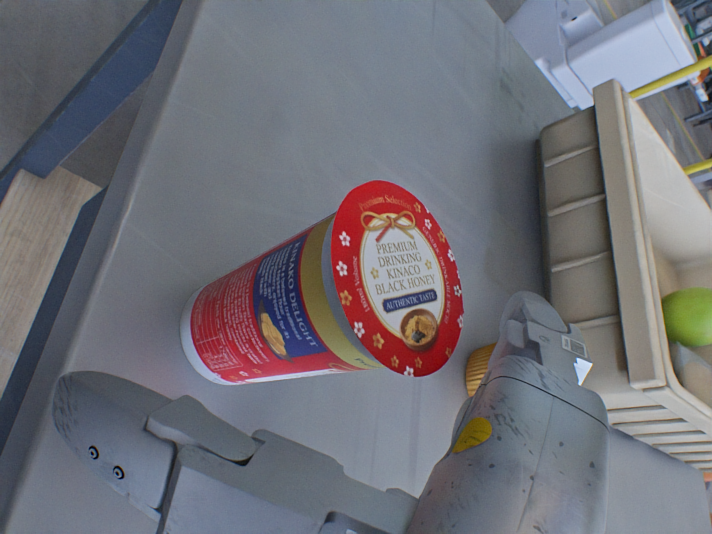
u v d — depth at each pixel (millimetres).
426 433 358
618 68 2249
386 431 332
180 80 288
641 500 577
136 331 238
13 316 815
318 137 355
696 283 814
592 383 462
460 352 409
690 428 522
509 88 603
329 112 370
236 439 137
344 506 129
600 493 123
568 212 539
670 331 719
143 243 250
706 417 475
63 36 1183
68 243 382
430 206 430
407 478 335
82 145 1152
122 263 241
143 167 260
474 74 548
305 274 190
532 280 525
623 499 546
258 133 318
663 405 450
